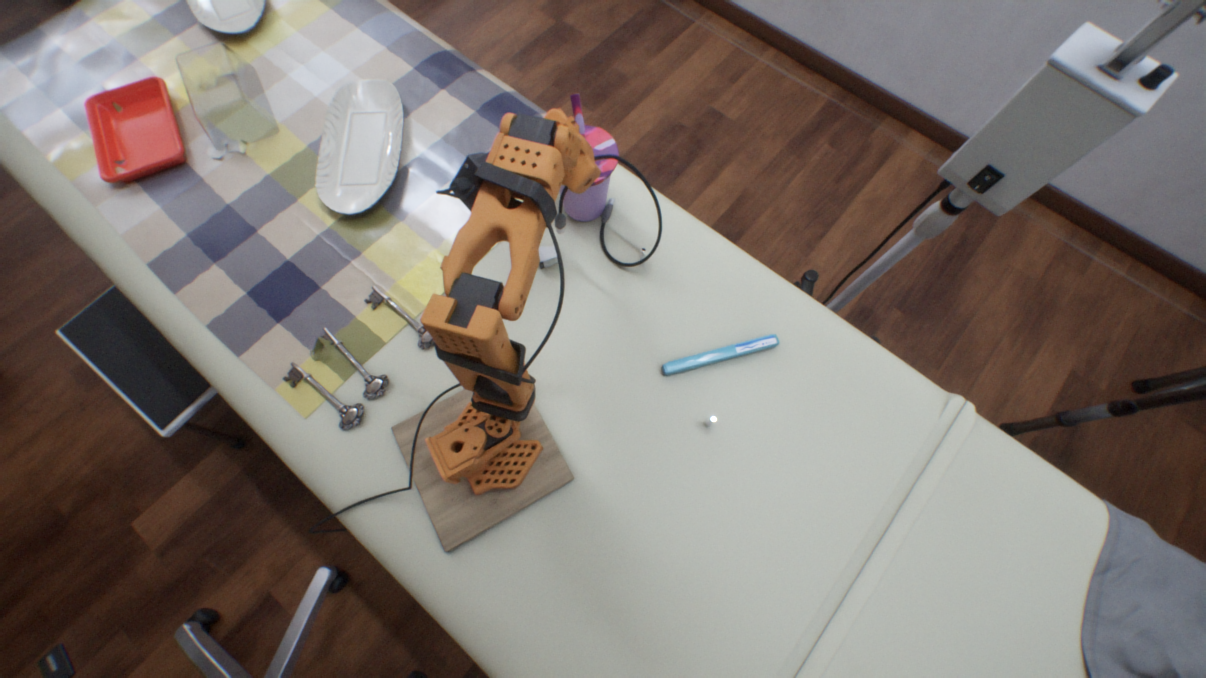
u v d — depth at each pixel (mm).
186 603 1057
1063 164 497
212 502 1126
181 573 1076
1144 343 1292
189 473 1147
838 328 582
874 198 1432
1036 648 469
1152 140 1169
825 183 1447
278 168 638
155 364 996
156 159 638
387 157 637
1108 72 436
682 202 1418
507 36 1625
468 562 487
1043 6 1121
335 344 549
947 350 1278
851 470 522
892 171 1465
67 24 716
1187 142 1131
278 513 1121
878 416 542
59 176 631
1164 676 443
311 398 538
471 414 509
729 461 523
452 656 1032
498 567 485
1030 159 516
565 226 617
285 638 935
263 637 1038
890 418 541
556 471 508
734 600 479
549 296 584
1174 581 486
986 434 542
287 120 665
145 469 1148
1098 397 1241
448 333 295
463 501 497
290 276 587
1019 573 491
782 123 1520
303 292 580
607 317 576
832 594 483
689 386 550
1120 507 1153
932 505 511
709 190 1433
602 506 506
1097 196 1333
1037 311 1319
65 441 1167
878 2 1335
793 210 1414
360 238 605
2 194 1392
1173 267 1327
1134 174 1242
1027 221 1414
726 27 1653
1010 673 462
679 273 597
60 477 1140
